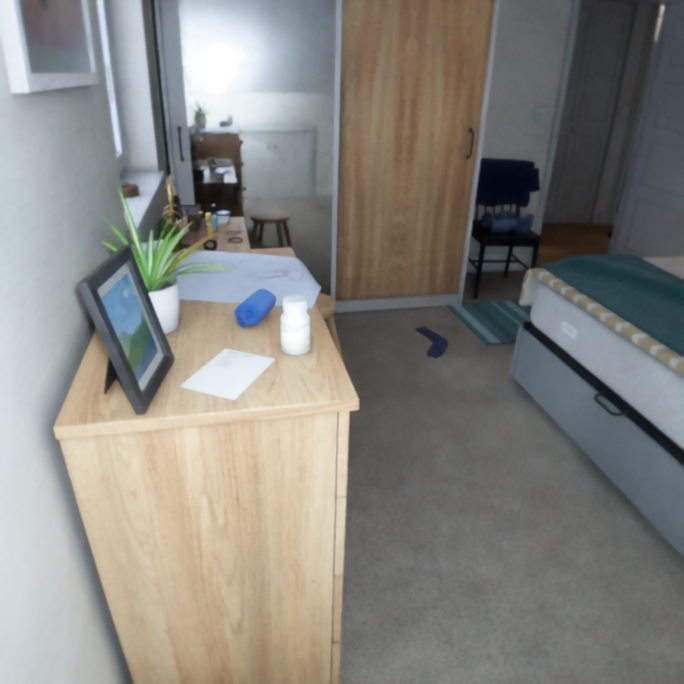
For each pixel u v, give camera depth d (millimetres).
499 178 3775
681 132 3639
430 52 2862
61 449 826
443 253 3440
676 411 1675
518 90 3654
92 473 799
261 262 1392
